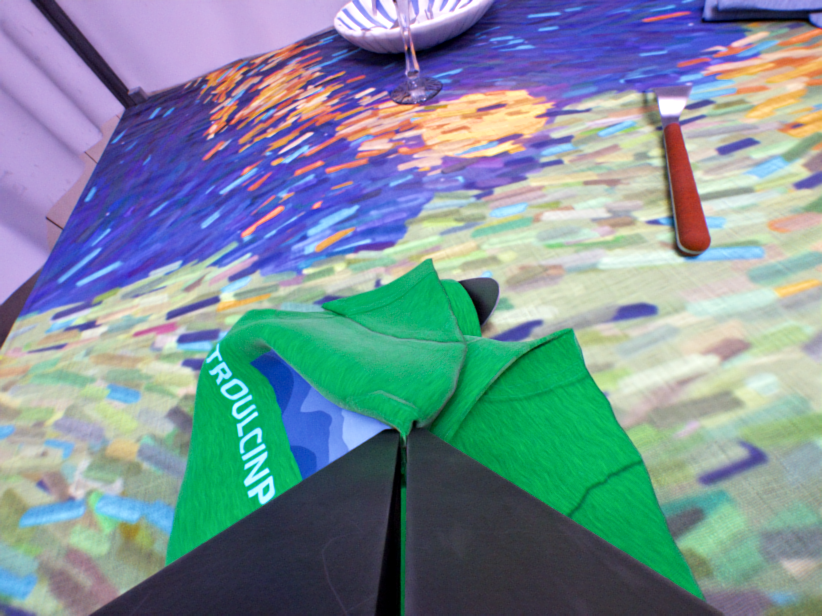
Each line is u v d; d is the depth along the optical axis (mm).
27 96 423
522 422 156
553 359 162
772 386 148
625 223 214
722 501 129
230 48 572
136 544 164
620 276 193
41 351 258
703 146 239
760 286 174
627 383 160
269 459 153
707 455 138
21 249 314
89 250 327
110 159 446
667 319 174
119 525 171
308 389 171
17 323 284
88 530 173
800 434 136
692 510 130
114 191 389
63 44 479
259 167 352
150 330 247
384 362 125
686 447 141
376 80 417
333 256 252
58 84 473
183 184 365
